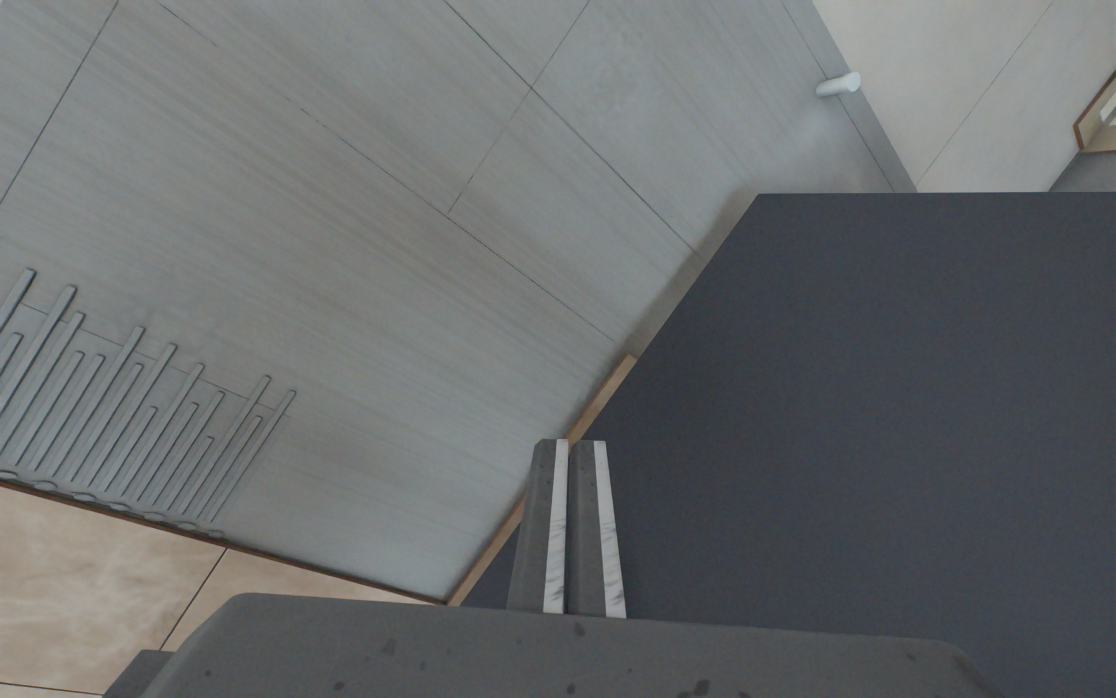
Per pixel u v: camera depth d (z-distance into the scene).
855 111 0.710
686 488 0.444
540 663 0.051
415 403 0.612
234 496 0.568
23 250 0.430
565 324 0.653
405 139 0.510
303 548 0.623
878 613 0.288
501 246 0.585
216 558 0.574
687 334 0.553
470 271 0.582
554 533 0.085
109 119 0.422
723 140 0.647
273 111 0.461
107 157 0.429
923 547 0.287
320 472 0.597
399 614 0.057
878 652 0.053
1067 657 0.225
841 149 0.724
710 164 0.652
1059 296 0.298
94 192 0.434
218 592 0.589
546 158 0.570
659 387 0.544
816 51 0.653
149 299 0.475
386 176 0.515
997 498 0.273
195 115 0.442
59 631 0.537
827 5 0.658
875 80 0.728
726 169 0.663
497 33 0.508
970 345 0.322
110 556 0.530
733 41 0.605
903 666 0.051
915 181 0.829
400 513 0.658
